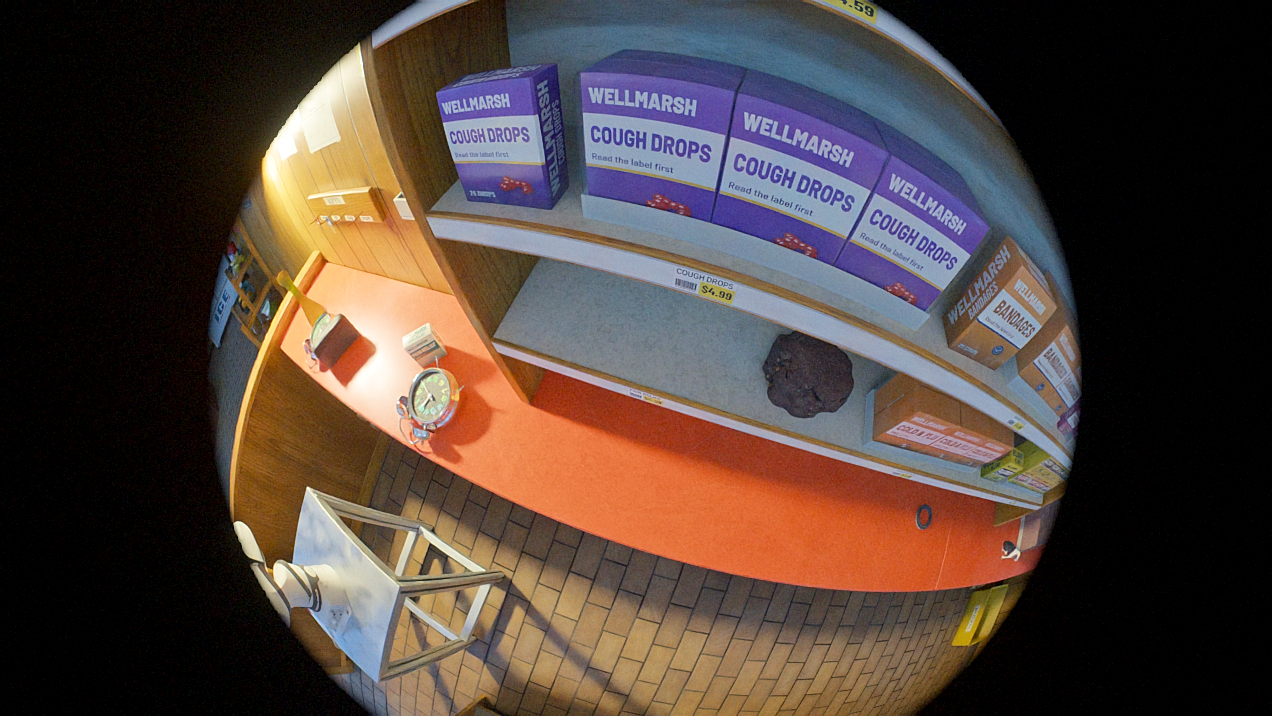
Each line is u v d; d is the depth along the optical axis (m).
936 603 1.155
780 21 0.151
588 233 0.242
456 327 0.731
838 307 0.227
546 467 0.622
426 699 0.905
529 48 0.227
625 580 1.322
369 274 0.802
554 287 0.494
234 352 1.658
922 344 0.219
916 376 0.236
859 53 0.145
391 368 0.687
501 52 0.221
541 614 1.237
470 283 0.372
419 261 0.680
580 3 0.172
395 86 0.141
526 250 0.270
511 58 0.239
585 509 0.595
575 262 0.267
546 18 0.190
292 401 0.819
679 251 0.240
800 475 0.625
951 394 0.232
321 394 0.988
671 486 0.616
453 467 0.611
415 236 0.597
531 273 0.504
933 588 0.498
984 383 0.208
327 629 0.432
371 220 0.545
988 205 0.188
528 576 1.306
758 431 0.432
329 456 1.066
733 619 1.248
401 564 1.142
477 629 1.172
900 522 0.577
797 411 0.417
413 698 0.882
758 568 0.556
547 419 0.658
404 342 0.617
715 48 0.201
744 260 0.239
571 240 0.246
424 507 1.389
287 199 0.536
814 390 0.399
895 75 0.144
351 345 0.709
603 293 0.491
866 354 0.242
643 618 1.253
